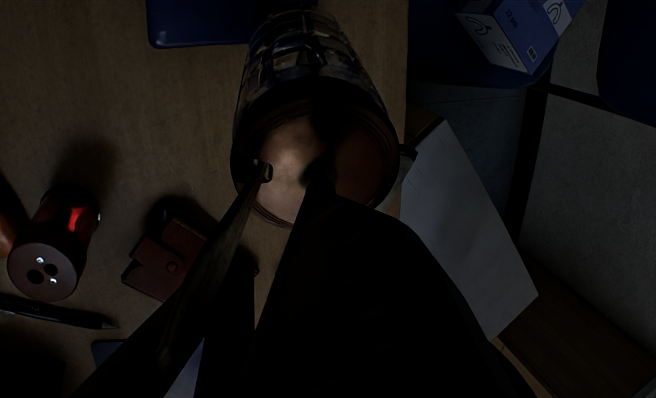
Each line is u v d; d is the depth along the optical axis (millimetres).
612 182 1054
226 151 266
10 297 245
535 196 1399
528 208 1447
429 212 473
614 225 1070
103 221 252
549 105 1242
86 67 206
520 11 479
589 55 1034
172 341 59
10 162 208
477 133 1323
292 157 100
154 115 236
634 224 997
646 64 496
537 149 1337
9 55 182
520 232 1514
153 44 170
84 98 213
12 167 210
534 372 985
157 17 164
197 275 66
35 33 184
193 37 175
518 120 1371
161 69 225
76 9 188
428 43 562
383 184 112
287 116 93
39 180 222
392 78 287
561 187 1265
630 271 1029
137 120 233
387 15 263
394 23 267
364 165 105
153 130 240
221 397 73
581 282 1233
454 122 1263
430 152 432
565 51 1118
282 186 106
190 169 262
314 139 97
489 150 1381
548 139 1281
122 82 219
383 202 119
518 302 668
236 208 83
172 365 61
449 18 555
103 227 254
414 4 525
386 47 274
